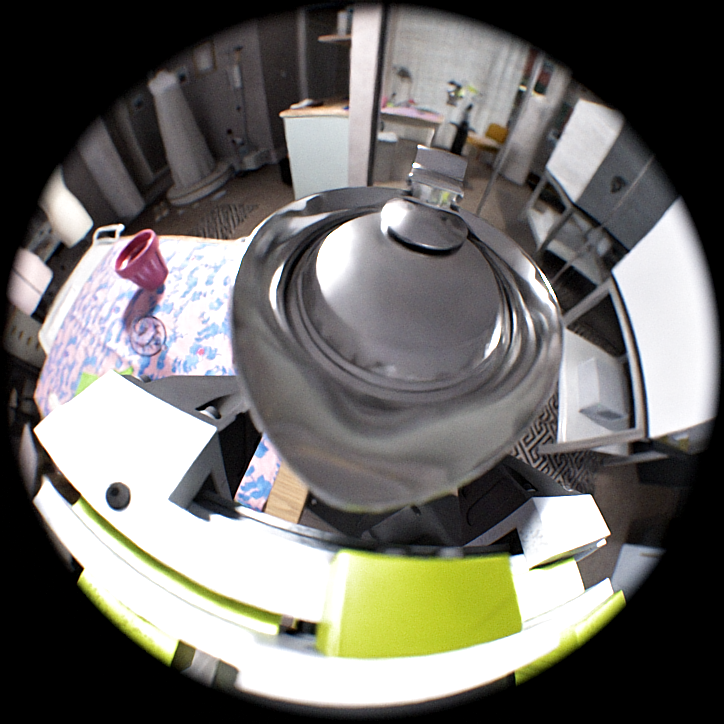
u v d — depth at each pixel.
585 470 0.997
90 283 0.476
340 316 0.051
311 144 1.032
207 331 0.416
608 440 0.582
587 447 0.692
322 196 0.060
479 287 0.056
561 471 1.007
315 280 0.055
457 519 0.350
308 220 0.059
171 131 1.092
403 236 0.058
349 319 0.051
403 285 0.055
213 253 0.501
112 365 0.371
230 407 0.064
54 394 0.310
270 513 0.305
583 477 0.980
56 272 0.998
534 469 0.075
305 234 0.060
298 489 0.324
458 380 0.050
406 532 0.333
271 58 0.922
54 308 0.481
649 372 0.430
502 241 0.060
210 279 0.467
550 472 1.008
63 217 0.401
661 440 0.357
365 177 1.135
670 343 0.333
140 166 1.324
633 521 0.760
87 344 0.385
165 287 0.458
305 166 1.194
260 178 1.997
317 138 0.987
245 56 0.774
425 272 0.057
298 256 0.061
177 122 1.054
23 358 0.615
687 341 0.249
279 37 0.713
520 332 0.051
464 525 0.073
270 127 1.709
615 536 0.752
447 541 0.325
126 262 0.381
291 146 1.057
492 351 0.053
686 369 0.248
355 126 0.835
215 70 0.852
